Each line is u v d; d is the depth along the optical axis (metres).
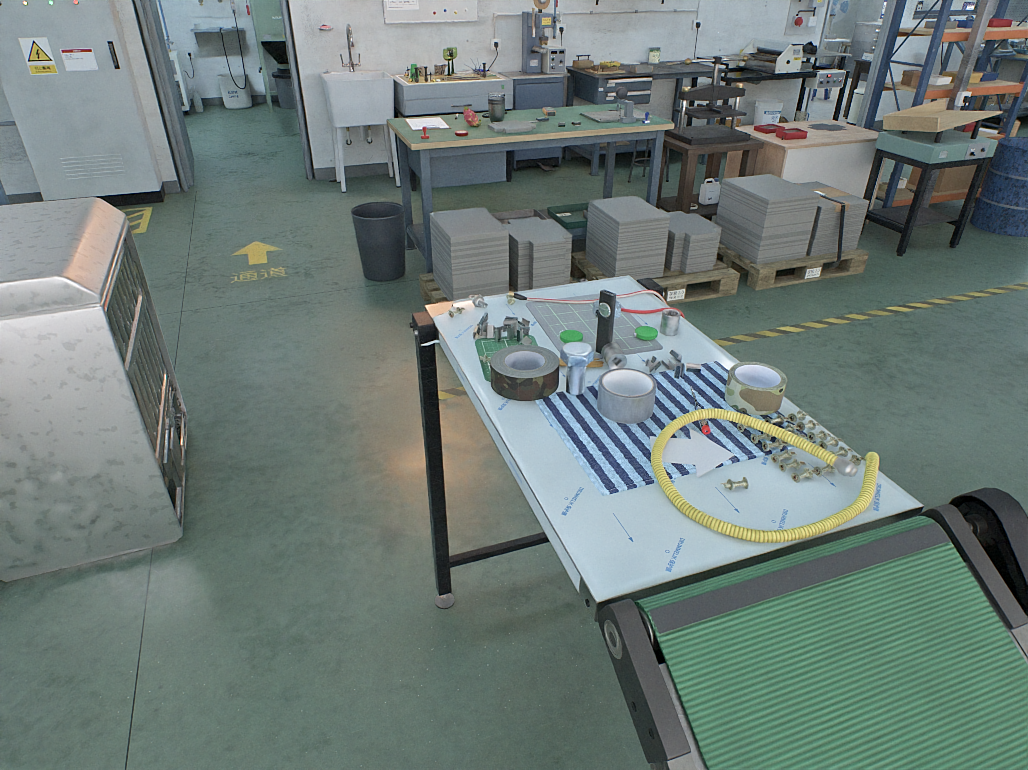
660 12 6.274
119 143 5.106
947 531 0.973
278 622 2.010
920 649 0.867
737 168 4.937
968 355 3.361
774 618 0.857
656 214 3.704
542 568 2.188
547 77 5.905
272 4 8.022
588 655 1.916
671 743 0.762
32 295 1.748
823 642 0.851
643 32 6.314
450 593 2.093
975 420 2.889
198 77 8.763
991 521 0.995
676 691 0.799
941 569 0.931
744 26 6.616
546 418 1.237
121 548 2.188
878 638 0.865
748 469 1.112
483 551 2.018
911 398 3.033
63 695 1.811
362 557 2.227
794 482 1.085
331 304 3.848
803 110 7.314
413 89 5.295
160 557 2.227
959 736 0.818
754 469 1.112
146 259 4.417
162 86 5.320
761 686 0.811
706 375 1.356
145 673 1.866
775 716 0.796
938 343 3.465
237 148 6.974
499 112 4.011
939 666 0.859
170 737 1.713
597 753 1.680
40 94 4.800
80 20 4.671
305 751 1.684
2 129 5.065
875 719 0.813
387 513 2.404
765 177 4.201
